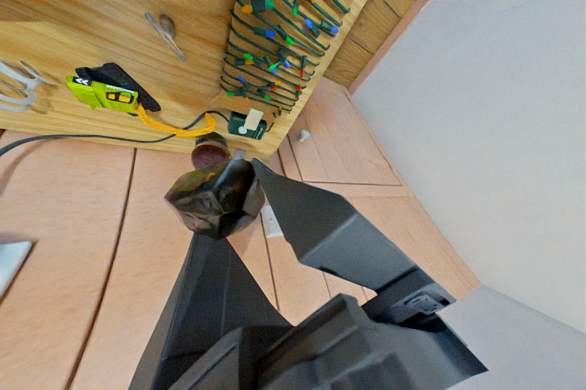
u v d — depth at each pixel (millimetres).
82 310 238
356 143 846
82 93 226
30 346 219
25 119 284
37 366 216
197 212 88
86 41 221
